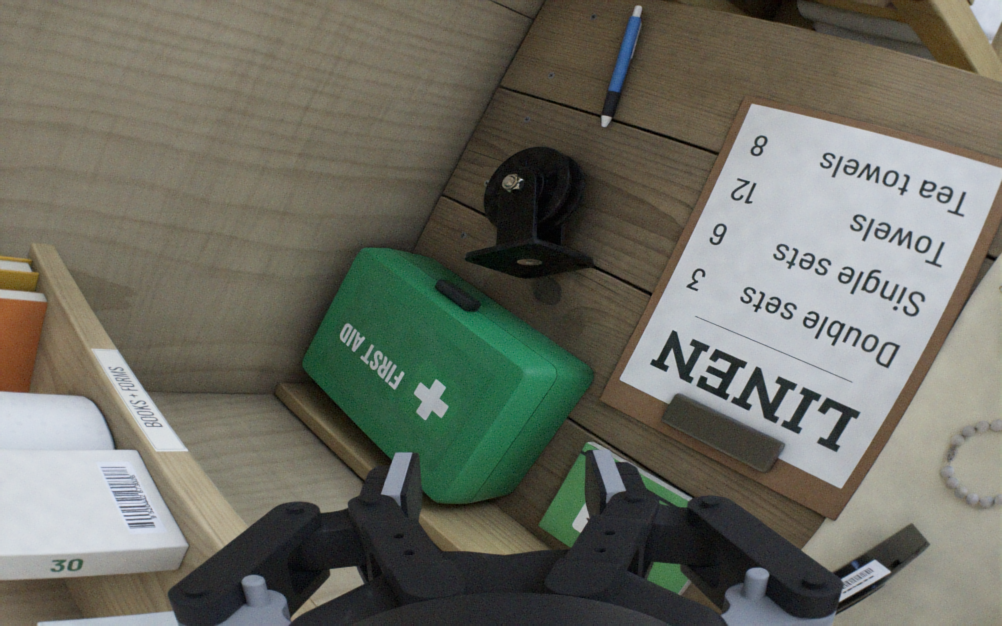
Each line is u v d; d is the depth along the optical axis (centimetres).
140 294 66.6
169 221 64.7
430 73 73.0
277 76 63.5
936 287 47.9
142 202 62.1
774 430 54.8
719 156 60.5
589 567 14.7
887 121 51.5
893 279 50.1
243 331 76.1
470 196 78.9
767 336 56.2
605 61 69.5
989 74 61.7
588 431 66.7
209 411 73.6
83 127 55.0
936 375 47.6
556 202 65.5
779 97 57.6
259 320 76.6
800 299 54.7
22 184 54.1
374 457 73.0
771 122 57.5
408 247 83.7
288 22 61.1
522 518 69.8
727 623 14.3
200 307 71.4
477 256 66.1
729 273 58.9
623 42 66.4
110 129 56.7
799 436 53.4
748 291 57.6
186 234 66.5
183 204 64.7
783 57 57.5
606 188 68.0
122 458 32.4
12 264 48.8
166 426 35.1
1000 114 45.7
